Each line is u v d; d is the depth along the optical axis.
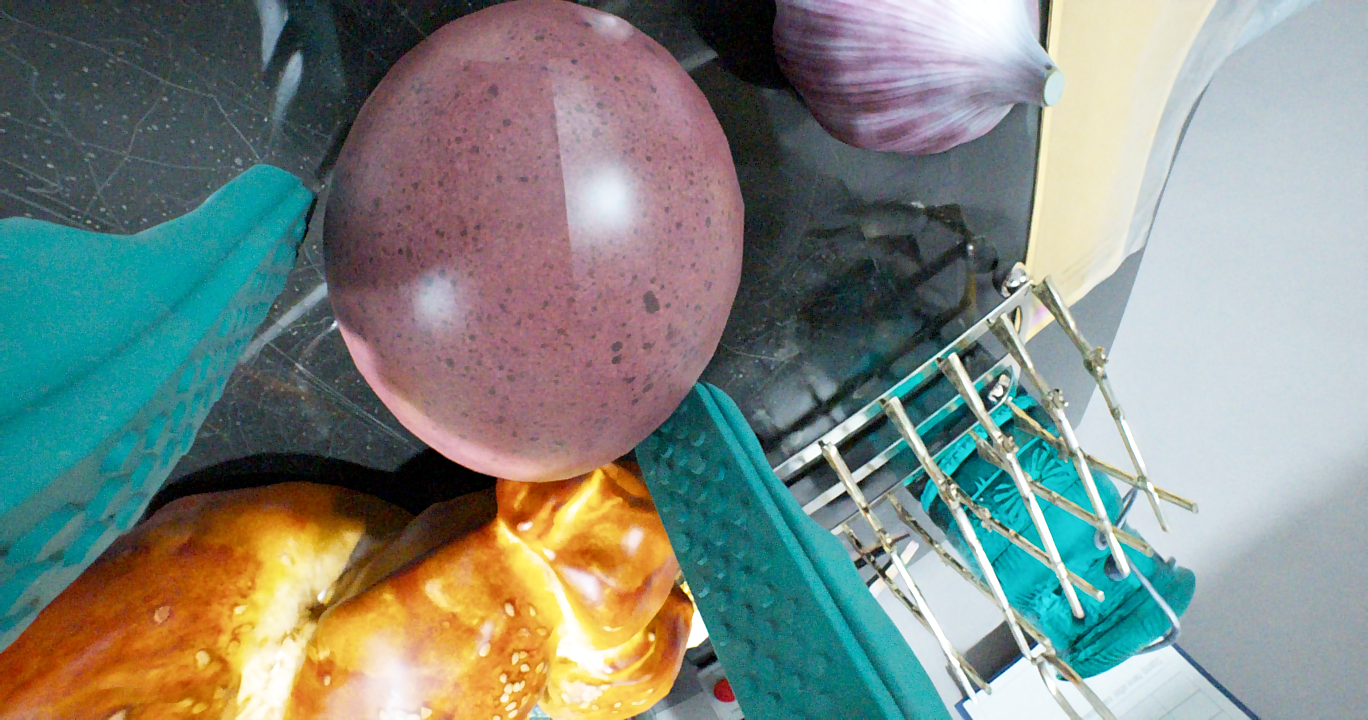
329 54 0.075
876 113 0.094
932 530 0.386
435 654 0.095
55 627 0.077
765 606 0.067
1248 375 0.416
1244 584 0.334
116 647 0.078
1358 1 0.671
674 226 0.061
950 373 0.179
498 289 0.055
